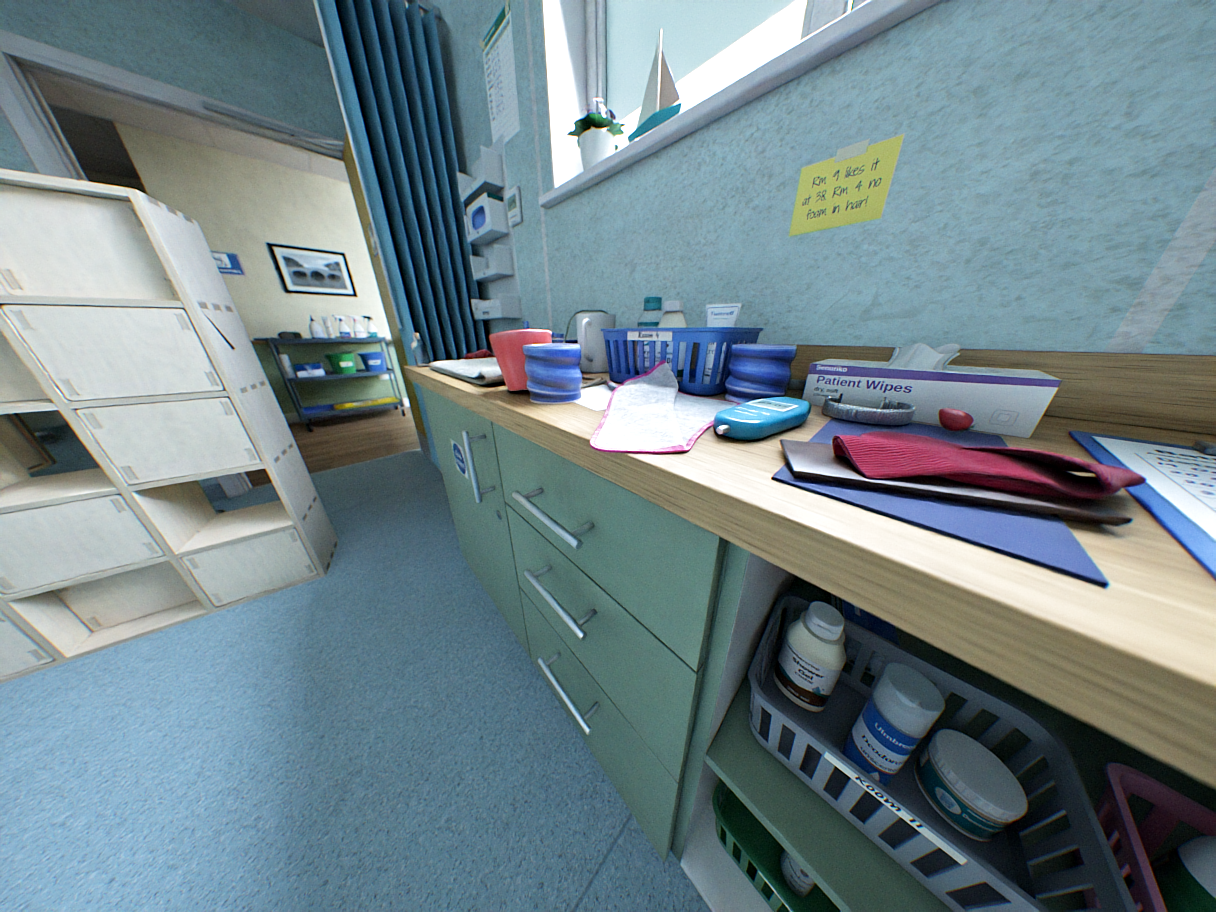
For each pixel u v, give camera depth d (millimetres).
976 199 379
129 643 975
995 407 305
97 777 682
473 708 806
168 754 719
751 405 336
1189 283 302
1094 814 259
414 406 2232
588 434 307
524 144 972
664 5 730
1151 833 281
